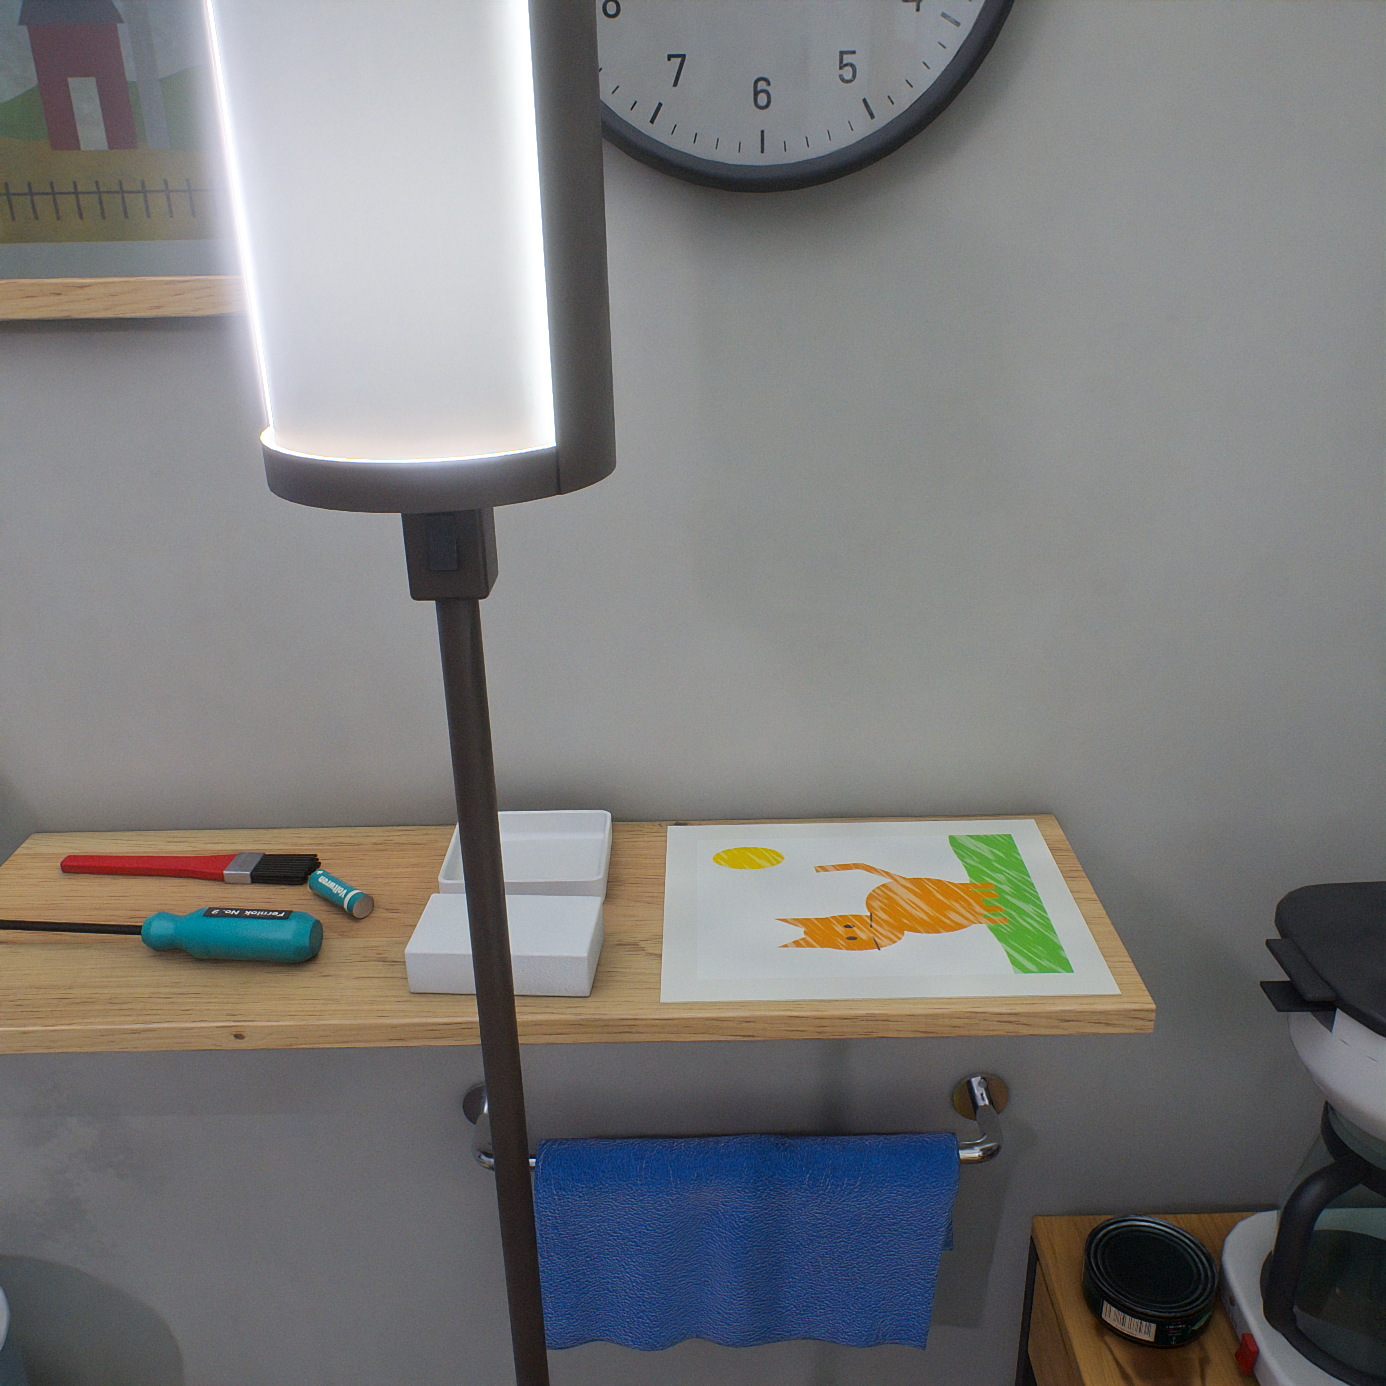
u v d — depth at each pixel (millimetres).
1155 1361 838
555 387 460
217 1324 1077
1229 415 788
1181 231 747
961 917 773
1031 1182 1021
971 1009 693
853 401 784
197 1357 1092
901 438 793
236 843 875
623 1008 699
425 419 448
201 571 824
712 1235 942
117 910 800
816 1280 956
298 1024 694
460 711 548
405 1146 1005
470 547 513
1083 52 711
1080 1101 991
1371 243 750
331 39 402
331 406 451
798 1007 697
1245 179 736
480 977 602
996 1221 1037
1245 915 927
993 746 874
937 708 863
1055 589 831
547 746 873
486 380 449
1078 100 720
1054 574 827
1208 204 742
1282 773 883
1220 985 950
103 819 893
